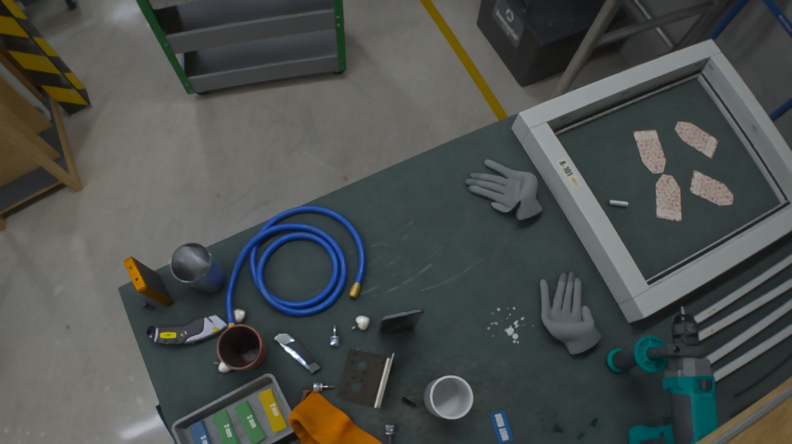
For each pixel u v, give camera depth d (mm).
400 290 932
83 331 1784
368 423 879
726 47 1544
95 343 1775
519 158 993
